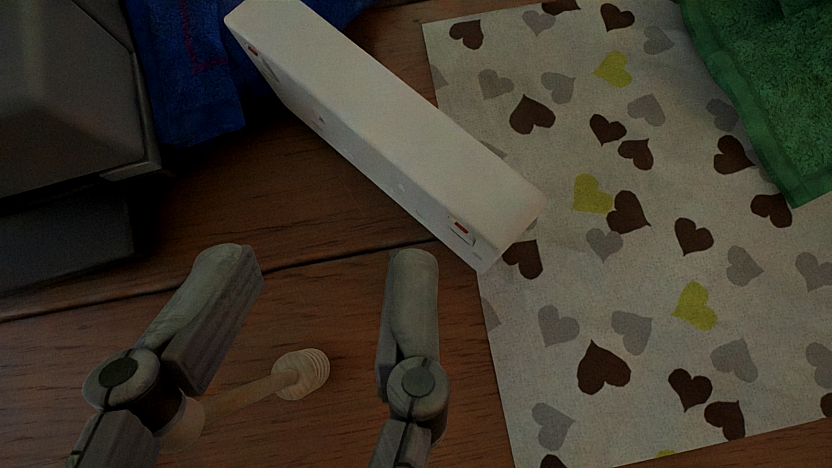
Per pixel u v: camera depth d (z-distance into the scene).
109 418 0.066
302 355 0.170
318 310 0.200
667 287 0.199
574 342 0.193
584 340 0.193
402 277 0.093
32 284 0.185
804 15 0.203
